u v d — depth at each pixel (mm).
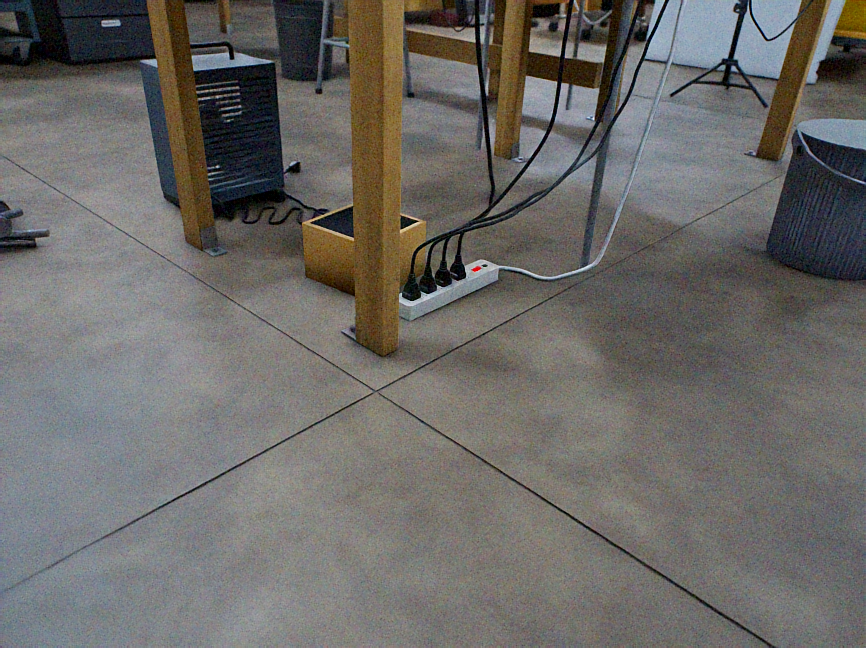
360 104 977
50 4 3003
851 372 1171
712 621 737
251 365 1116
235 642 693
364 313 1144
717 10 3625
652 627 727
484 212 1202
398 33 920
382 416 1014
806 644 719
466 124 2530
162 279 1365
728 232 1701
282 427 983
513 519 848
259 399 1038
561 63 1094
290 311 1275
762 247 1627
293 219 1665
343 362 1134
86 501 849
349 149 2194
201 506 847
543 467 932
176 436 958
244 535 810
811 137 1430
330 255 1331
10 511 831
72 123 2303
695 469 942
